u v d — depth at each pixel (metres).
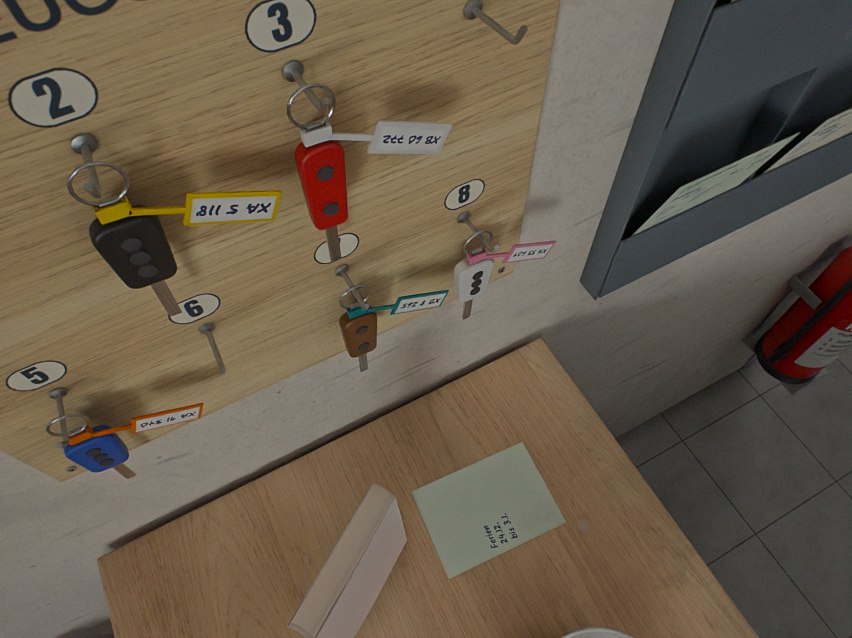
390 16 0.322
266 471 0.750
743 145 0.670
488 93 0.401
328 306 0.504
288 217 0.401
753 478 1.699
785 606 1.531
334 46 0.320
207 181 0.348
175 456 0.613
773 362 1.410
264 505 0.704
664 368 1.371
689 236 0.719
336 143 0.332
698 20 0.431
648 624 0.630
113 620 0.645
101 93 0.280
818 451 1.733
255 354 0.507
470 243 0.534
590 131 0.522
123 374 0.445
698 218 0.690
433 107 0.387
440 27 0.342
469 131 0.421
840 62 0.634
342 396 0.690
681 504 1.668
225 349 0.482
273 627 0.638
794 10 0.462
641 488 0.702
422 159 0.420
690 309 1.100
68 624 0.831
